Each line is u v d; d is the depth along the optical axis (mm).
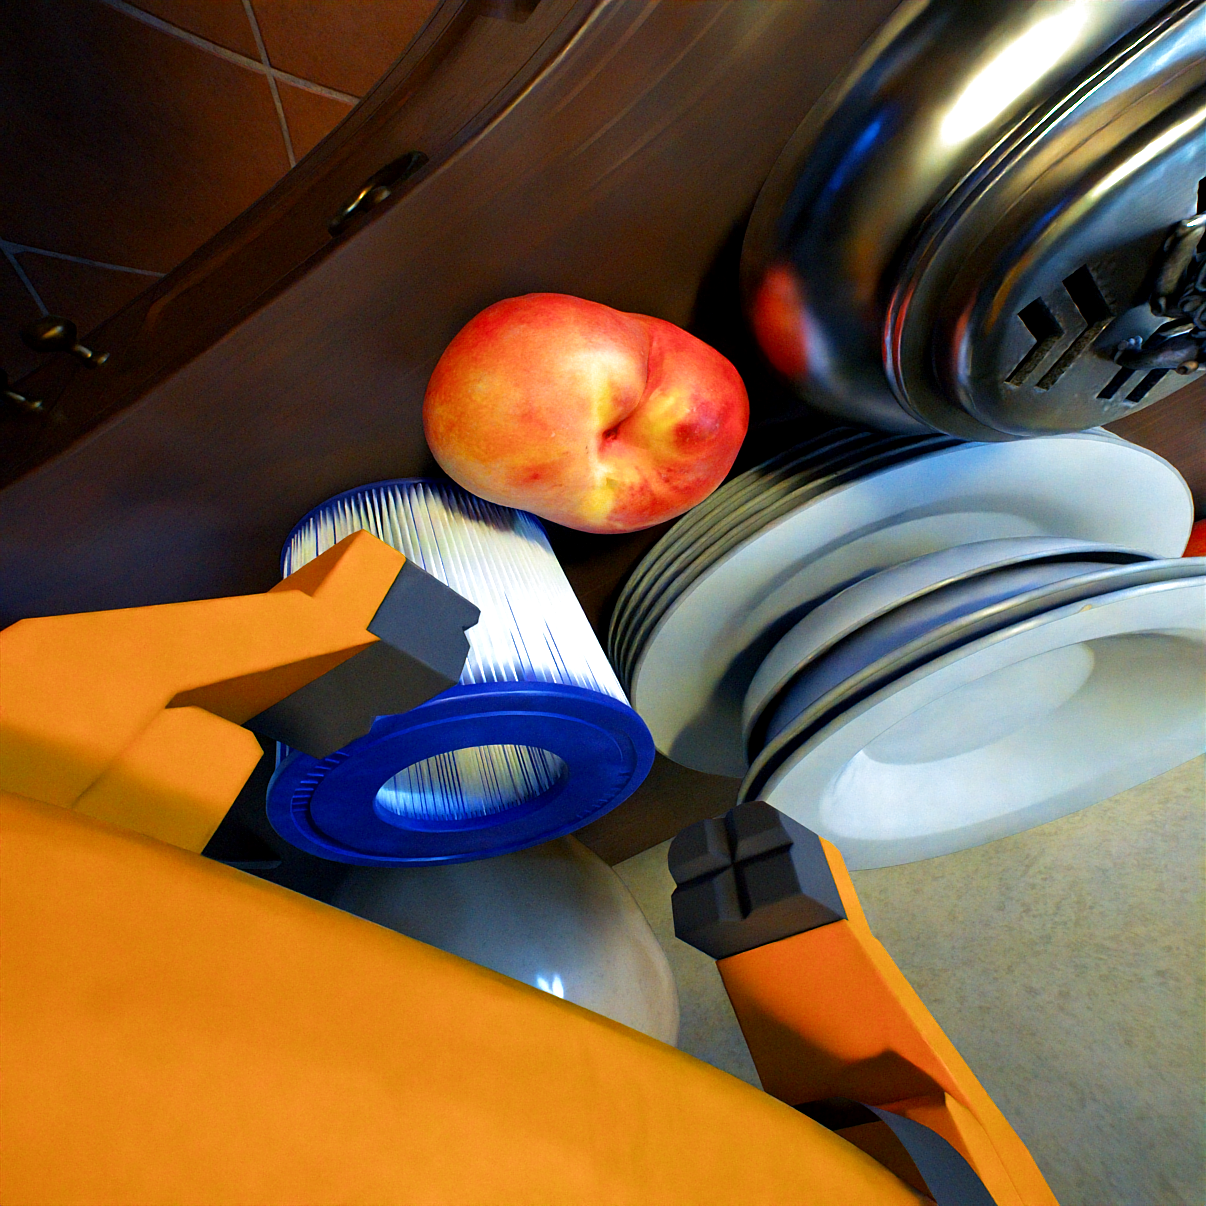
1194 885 437
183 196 959
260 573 294
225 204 971
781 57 213
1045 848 478
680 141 218
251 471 260
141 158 934
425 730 188
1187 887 438
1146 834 458
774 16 208
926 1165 51
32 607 280
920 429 239
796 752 246
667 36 203
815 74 218
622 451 217
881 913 503
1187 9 153
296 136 943
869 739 257
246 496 267
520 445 197
